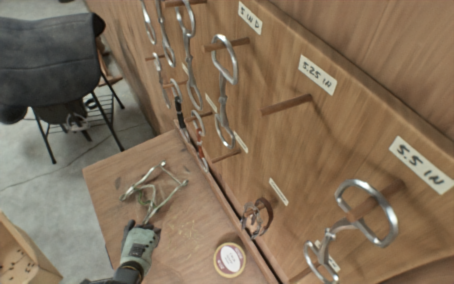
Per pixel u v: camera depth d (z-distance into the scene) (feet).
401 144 0.830
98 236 6.099
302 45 1.049
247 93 1.617
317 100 1.100
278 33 1.147
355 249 1.274
